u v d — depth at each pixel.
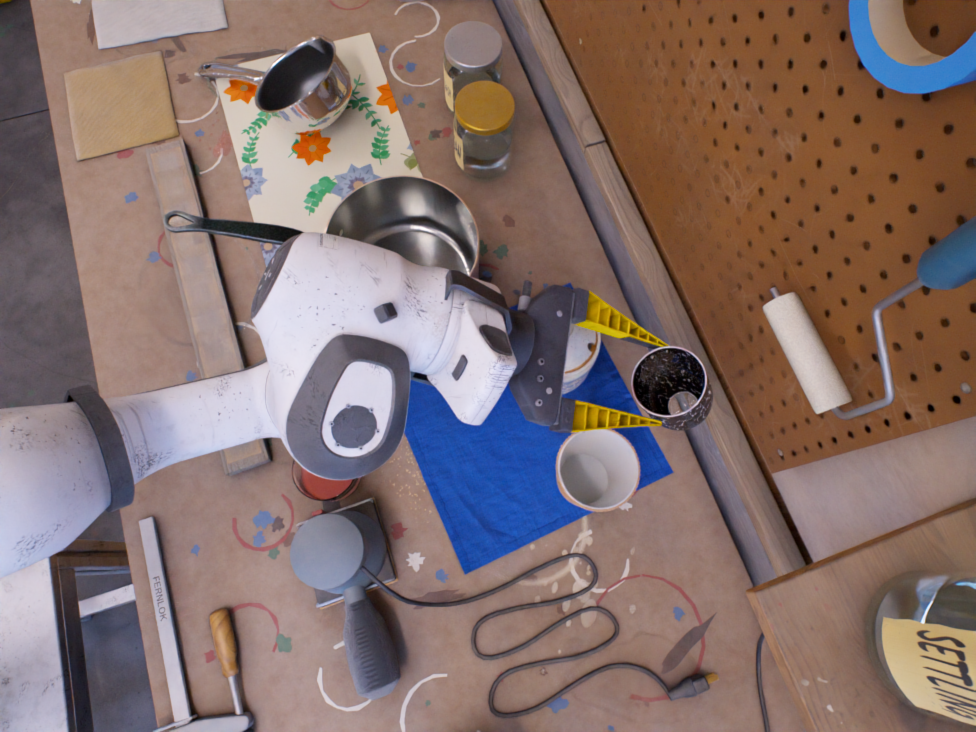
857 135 0.439
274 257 0.444
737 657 0.793
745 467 0.773
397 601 0.796
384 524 0.824
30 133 1.965
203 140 0.989
